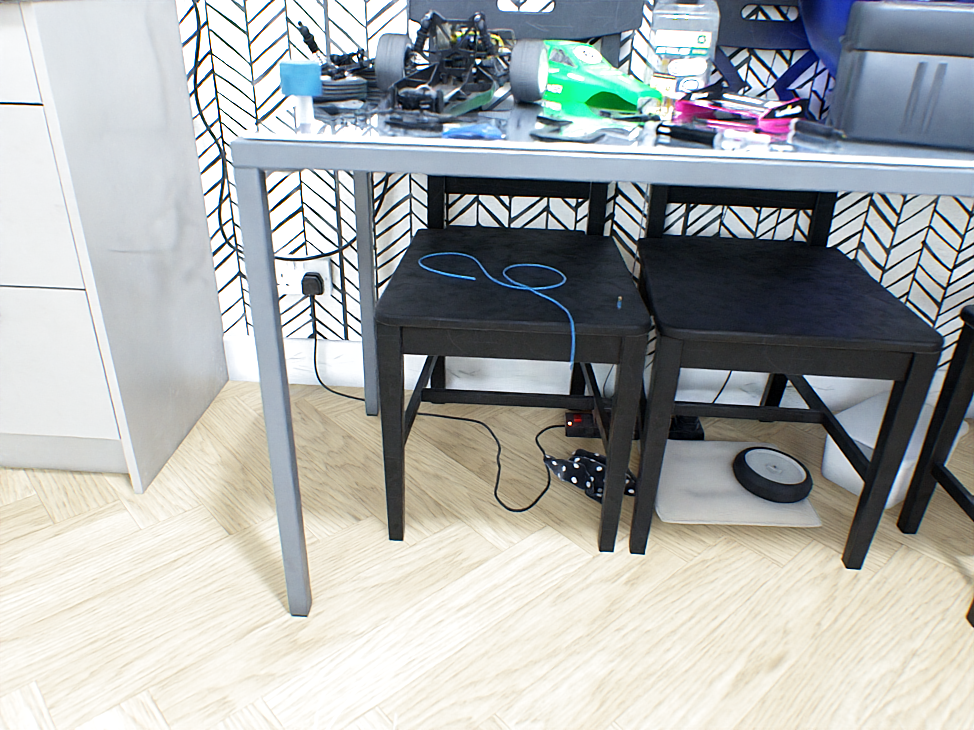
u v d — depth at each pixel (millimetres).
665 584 1245
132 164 1321
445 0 1348
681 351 1116
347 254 1678
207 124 1519
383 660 1090
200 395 1666
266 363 950
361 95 1064
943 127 854
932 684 1075
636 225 1609
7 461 1482
